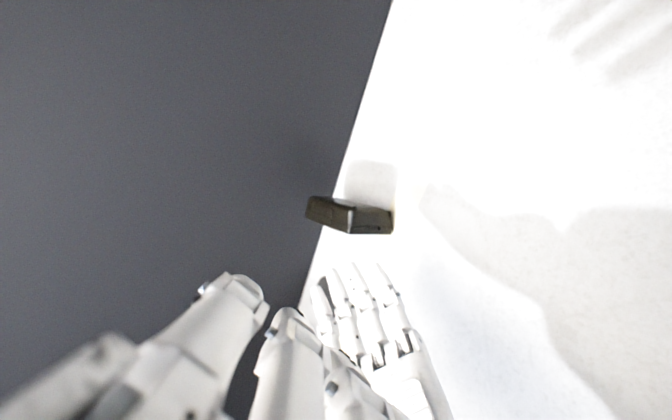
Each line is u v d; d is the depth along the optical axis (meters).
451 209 0.289
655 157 0.172
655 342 0.169
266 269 0.498
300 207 0.468
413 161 0.334
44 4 0.258
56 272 0.365
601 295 0.190
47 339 0.400
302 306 0.561
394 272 0.353
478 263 0.262
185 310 0.470
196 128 0.354
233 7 0.314
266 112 0.378
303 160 0.431
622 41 0.187
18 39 0.262
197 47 0.317
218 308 0.058
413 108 0.338
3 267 0.339
